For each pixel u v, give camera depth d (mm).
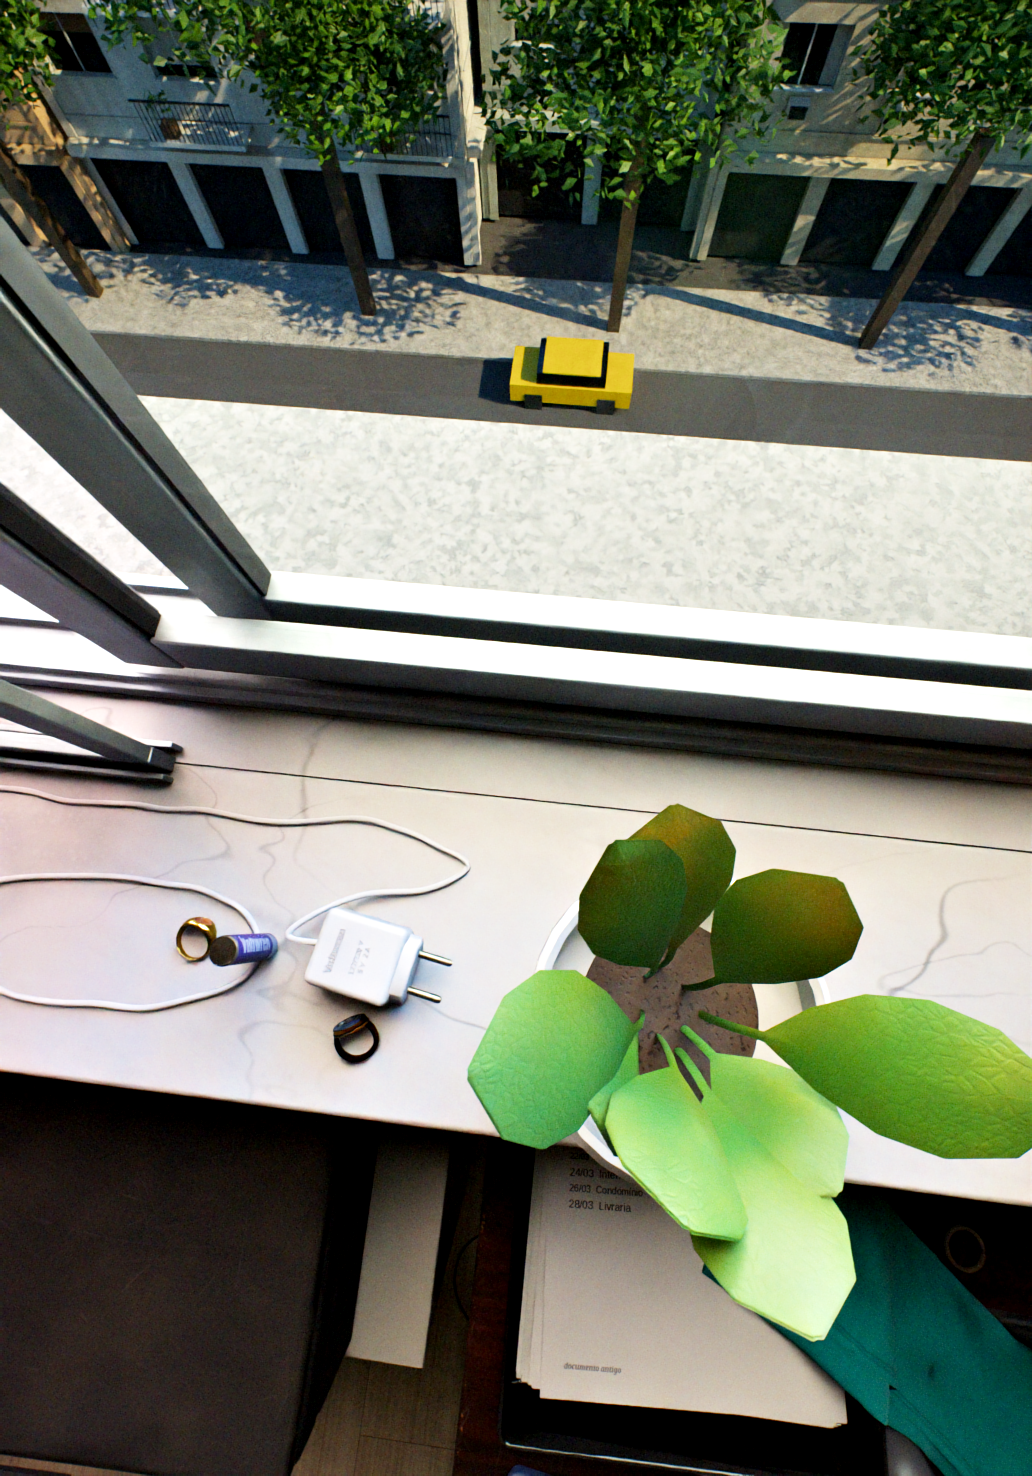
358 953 317
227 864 358
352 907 349
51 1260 441
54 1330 429
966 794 362
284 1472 406
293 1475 1006
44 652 384
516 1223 472
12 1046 331
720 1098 209
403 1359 552
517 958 340
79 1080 327
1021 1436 412
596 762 372
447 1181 600
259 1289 434
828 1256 158
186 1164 457
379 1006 334
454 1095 321
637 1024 219
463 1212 1109
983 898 345
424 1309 563
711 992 259
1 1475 403
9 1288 436
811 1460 428
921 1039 169
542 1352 427
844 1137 181
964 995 330
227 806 368
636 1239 445
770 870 192
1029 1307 451
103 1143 462
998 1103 153
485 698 370
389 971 315
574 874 353
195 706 387
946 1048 164
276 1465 406
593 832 359
